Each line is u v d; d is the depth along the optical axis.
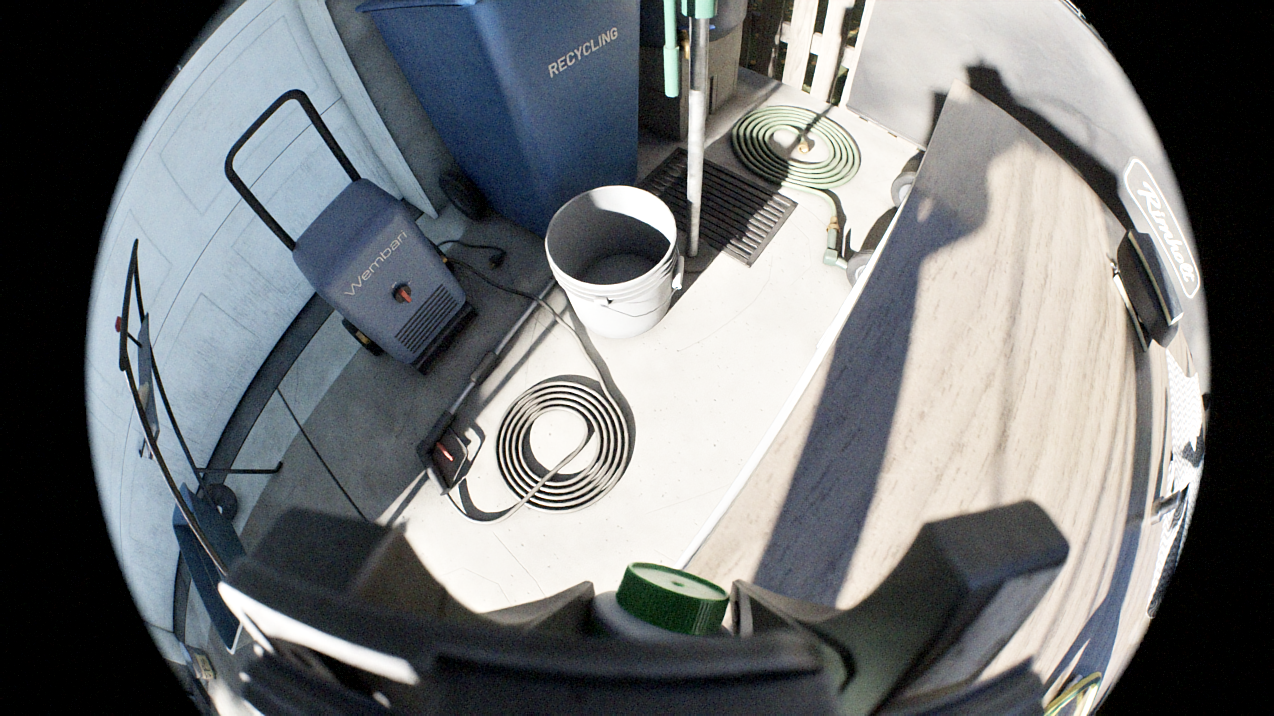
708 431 1.092
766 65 1.508
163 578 0.774
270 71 0.669
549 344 1.201
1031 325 0.275
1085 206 0.330
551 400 1.131
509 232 1.356
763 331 1.183
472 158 1.082
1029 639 0.187
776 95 1.576
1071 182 0.345
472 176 1.201
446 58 0.697
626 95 1.017
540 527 1.025
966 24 0.362
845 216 1.321
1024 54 0.320
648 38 1.086
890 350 0.274
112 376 0.472
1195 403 0.183
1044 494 0.226
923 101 0.547
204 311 0.895
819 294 1.217
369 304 0.884
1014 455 0.240
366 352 1.229
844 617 0.056
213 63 0.412
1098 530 0.205
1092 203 0.334
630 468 1.069
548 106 0.829
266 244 1.031
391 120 1.032
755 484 0.249
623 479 1.060
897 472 0.245
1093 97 0.249
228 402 1.128
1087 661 0.152
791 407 0.879
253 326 1.125
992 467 0.239
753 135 1.452
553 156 0.957
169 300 0.724
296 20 0.610
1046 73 0.311
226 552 0.765
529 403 1.130
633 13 0.806
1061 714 0.132
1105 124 0.263
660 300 1.104
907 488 0.241
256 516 1.038
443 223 1.397
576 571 0.983
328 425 1.146
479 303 1.264
